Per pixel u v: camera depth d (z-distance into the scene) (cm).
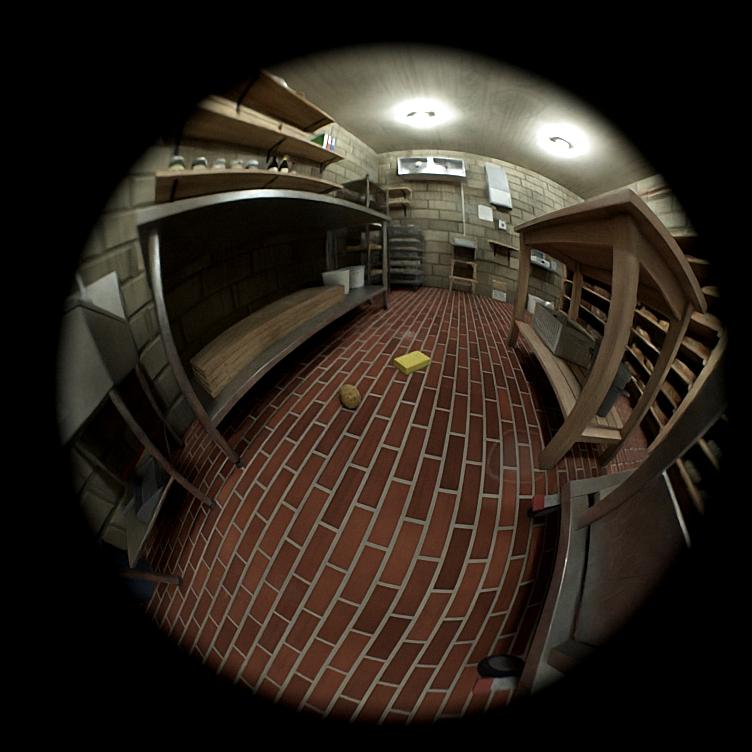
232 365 49.7
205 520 22.3
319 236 126.5
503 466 49.5
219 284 59.0
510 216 139.8
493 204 136.8
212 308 60.7
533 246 65.7
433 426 64.6
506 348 110.5
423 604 18.0
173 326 34.3
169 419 36.7
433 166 104.0
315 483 47.4
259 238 70.9
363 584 23.9
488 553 28.1
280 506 39.3
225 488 37.6
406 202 166.2
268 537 29.8
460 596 18.3
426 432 62.7
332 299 102.5
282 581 18.6
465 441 58.8
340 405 73.0
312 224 86.9
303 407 71.8
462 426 63.9
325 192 93.7
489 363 95.5
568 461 43.5
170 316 29.8
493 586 18.0
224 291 65.2
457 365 93.6
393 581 25.1
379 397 76.4
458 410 69.9
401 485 48.2
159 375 28.9
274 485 44.5
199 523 19.2
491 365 94.0
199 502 26.6
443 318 147.7
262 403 73.0
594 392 24.4
